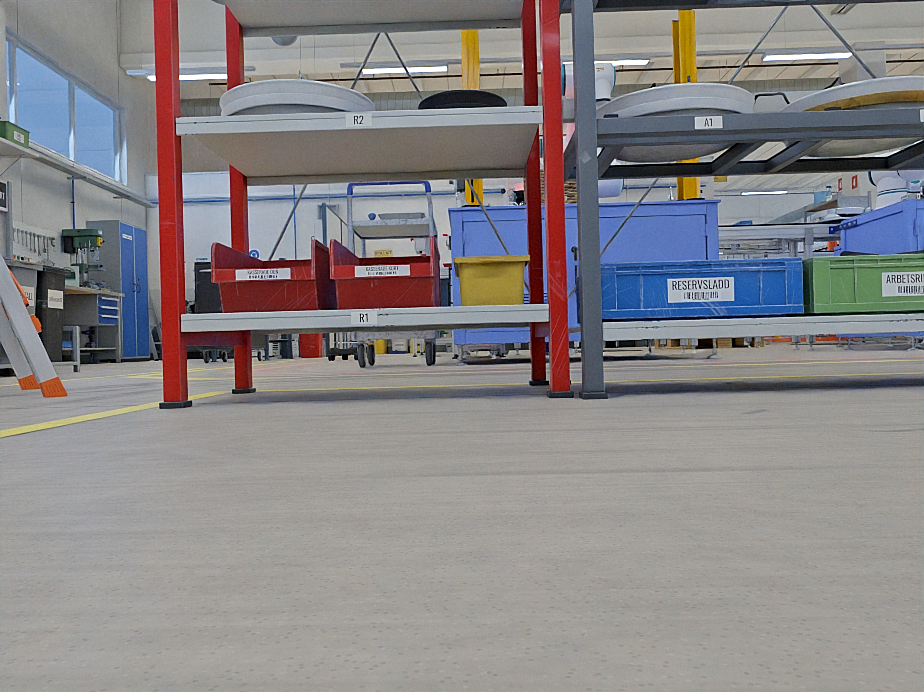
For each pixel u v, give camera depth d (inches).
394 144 60.76
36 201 337.12
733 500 18.00
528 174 69.39
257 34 70.75
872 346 230.32
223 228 451.24
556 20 53.08
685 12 145.08
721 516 16.42
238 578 12.91
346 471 23.83
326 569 13.29
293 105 56.20
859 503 17.30
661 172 65.40
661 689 8.38
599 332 50.95
